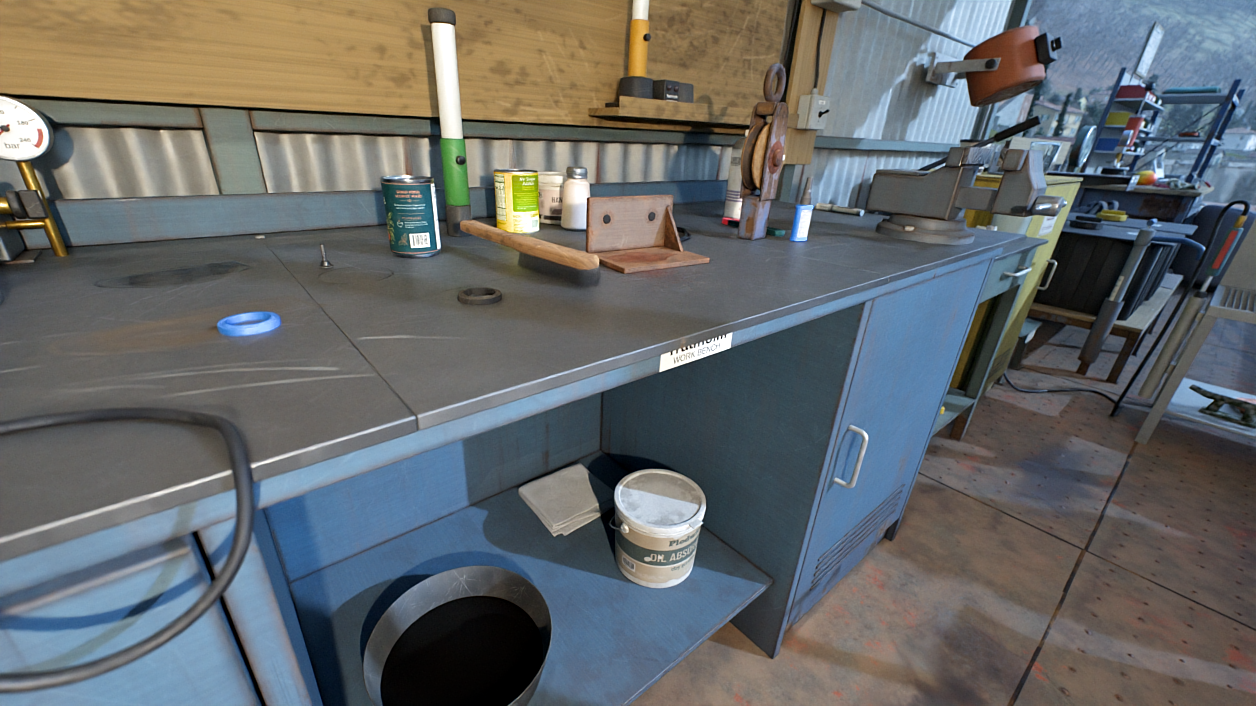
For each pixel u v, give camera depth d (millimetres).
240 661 325
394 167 949
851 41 1694
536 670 854
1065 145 3348
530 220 879
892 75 1938
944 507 1631
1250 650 1198
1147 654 1178
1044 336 3192
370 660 812
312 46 740
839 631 1201
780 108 823
